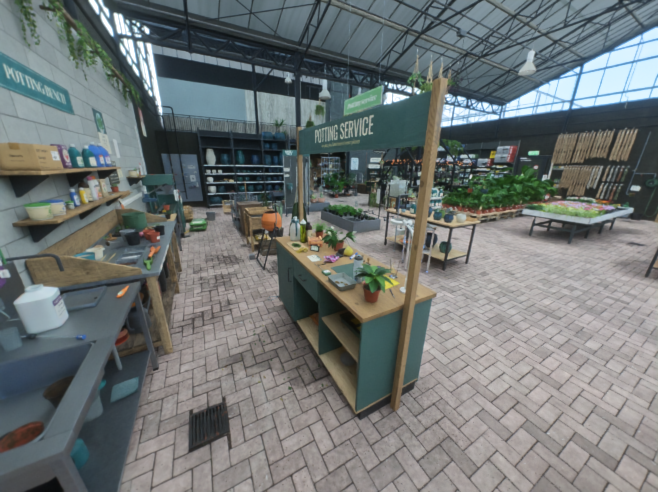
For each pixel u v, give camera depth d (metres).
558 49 9.097
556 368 2.220
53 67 2.412
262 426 1.682
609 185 9.669
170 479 1.391
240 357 2.280
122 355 2.121
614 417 1.779
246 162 10.419
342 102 15.918
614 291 3.651
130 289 1.793
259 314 2.938
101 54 3.098
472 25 7.381
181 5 5.551
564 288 3.715
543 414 1.796
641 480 1.414
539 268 4.444
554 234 6.791
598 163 9.863
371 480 1.402
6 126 1.675
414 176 10.395
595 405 1.871
